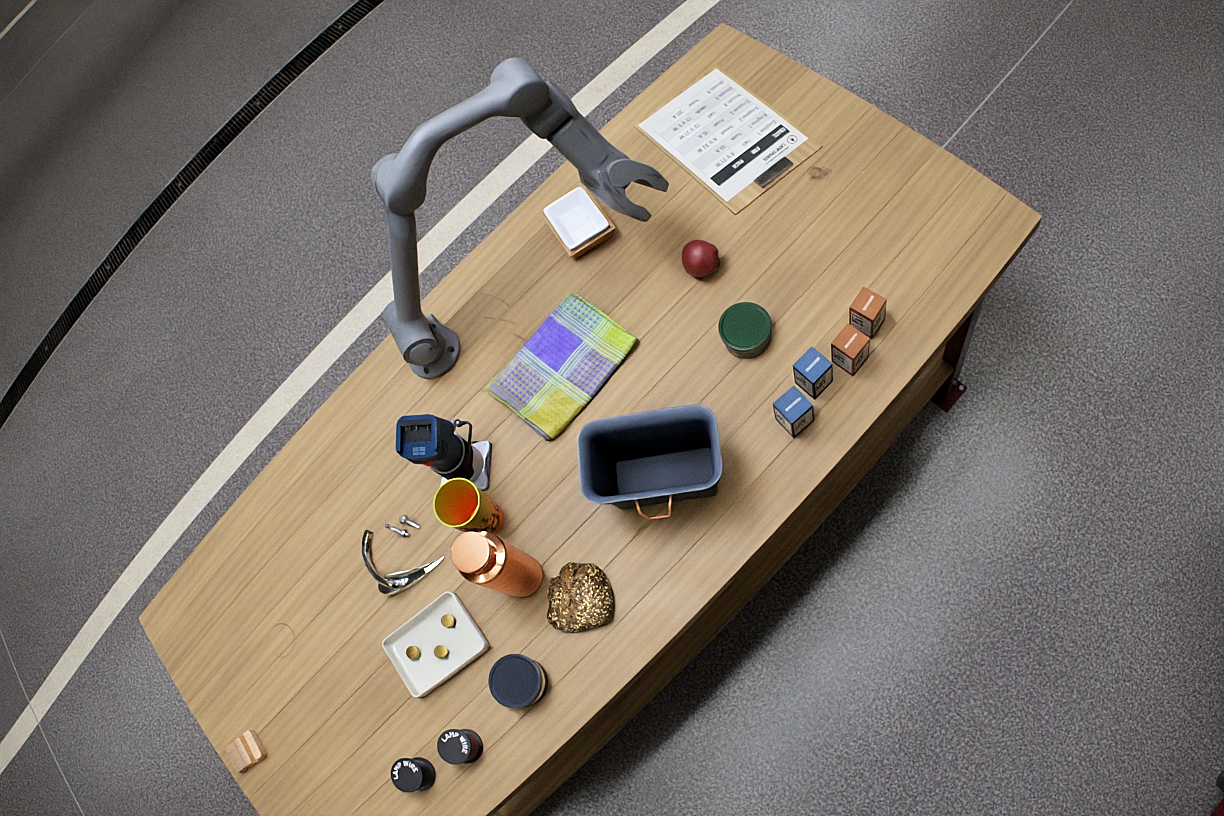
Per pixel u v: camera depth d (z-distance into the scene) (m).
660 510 1.358
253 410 2.722
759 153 1.538
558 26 2.983
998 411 2.100
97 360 3.056
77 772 2.430
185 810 2.279
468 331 1.567
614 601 1.325
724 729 2.010
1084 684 1.794
